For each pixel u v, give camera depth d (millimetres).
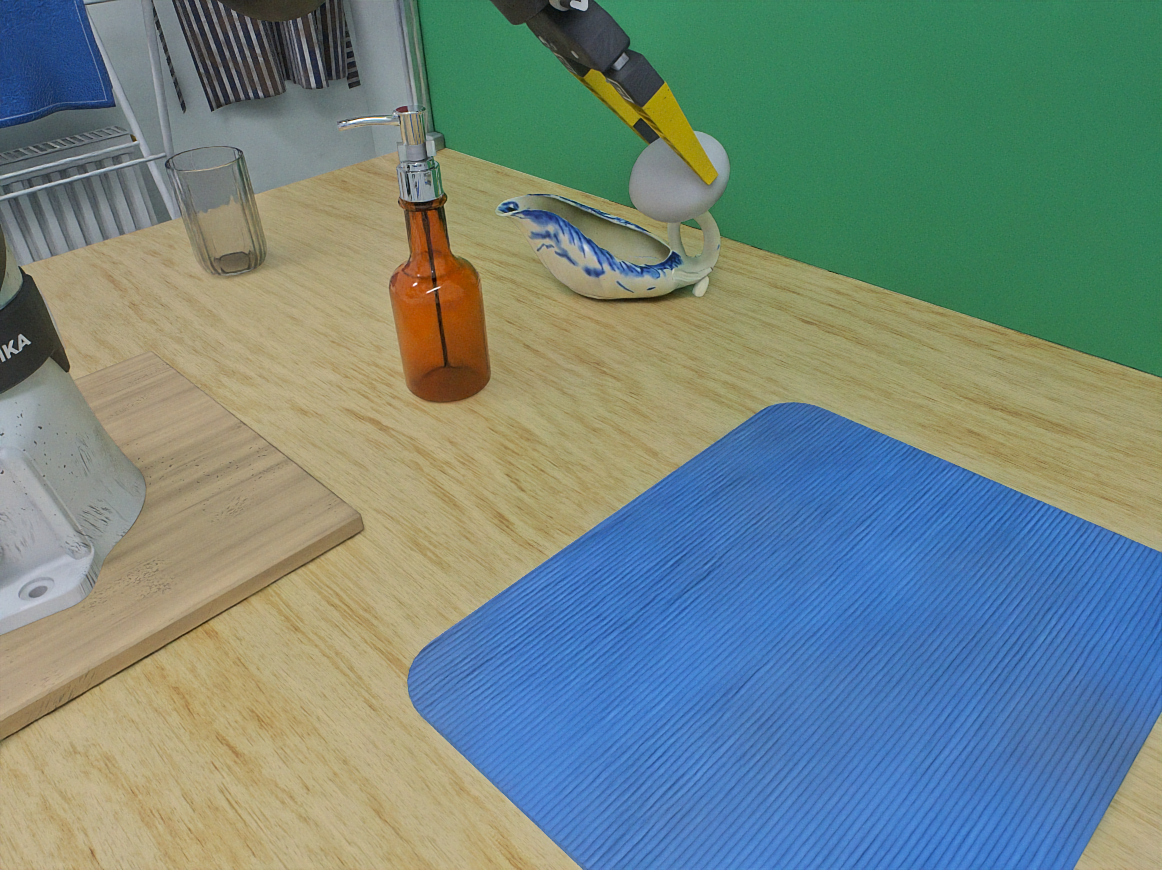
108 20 1690
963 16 615
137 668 445
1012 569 474
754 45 739
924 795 370
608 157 913
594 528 512
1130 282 614
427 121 1093
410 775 390
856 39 676
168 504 528
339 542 512
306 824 373
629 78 540
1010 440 574
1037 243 647
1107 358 648
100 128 1751
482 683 425
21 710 412
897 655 430
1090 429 581
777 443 573
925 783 374
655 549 496
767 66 739
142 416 607
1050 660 424
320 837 368
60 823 377
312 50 1865
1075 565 475
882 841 354
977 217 670
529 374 660
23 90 1065
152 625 449
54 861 364
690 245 839
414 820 373
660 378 649
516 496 545
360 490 555
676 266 729
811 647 436
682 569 482
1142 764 382
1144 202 587
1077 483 536
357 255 847
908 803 367
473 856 359
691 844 356
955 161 663
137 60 1753
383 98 2096
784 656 432
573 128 931
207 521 514
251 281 808
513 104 980
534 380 653
